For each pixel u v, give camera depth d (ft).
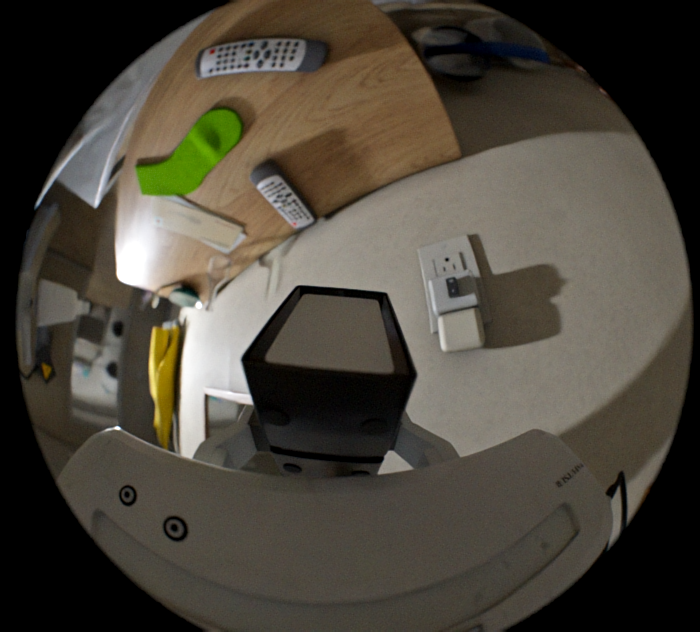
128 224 0.892
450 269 0.748
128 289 6.172
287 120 0.644
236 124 0.584
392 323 0.267
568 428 0.374
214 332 2.018
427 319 0.780
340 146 0.824
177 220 1.073
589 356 0.386
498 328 0.619
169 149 0.553
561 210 0.503
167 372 2.692
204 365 2.037
